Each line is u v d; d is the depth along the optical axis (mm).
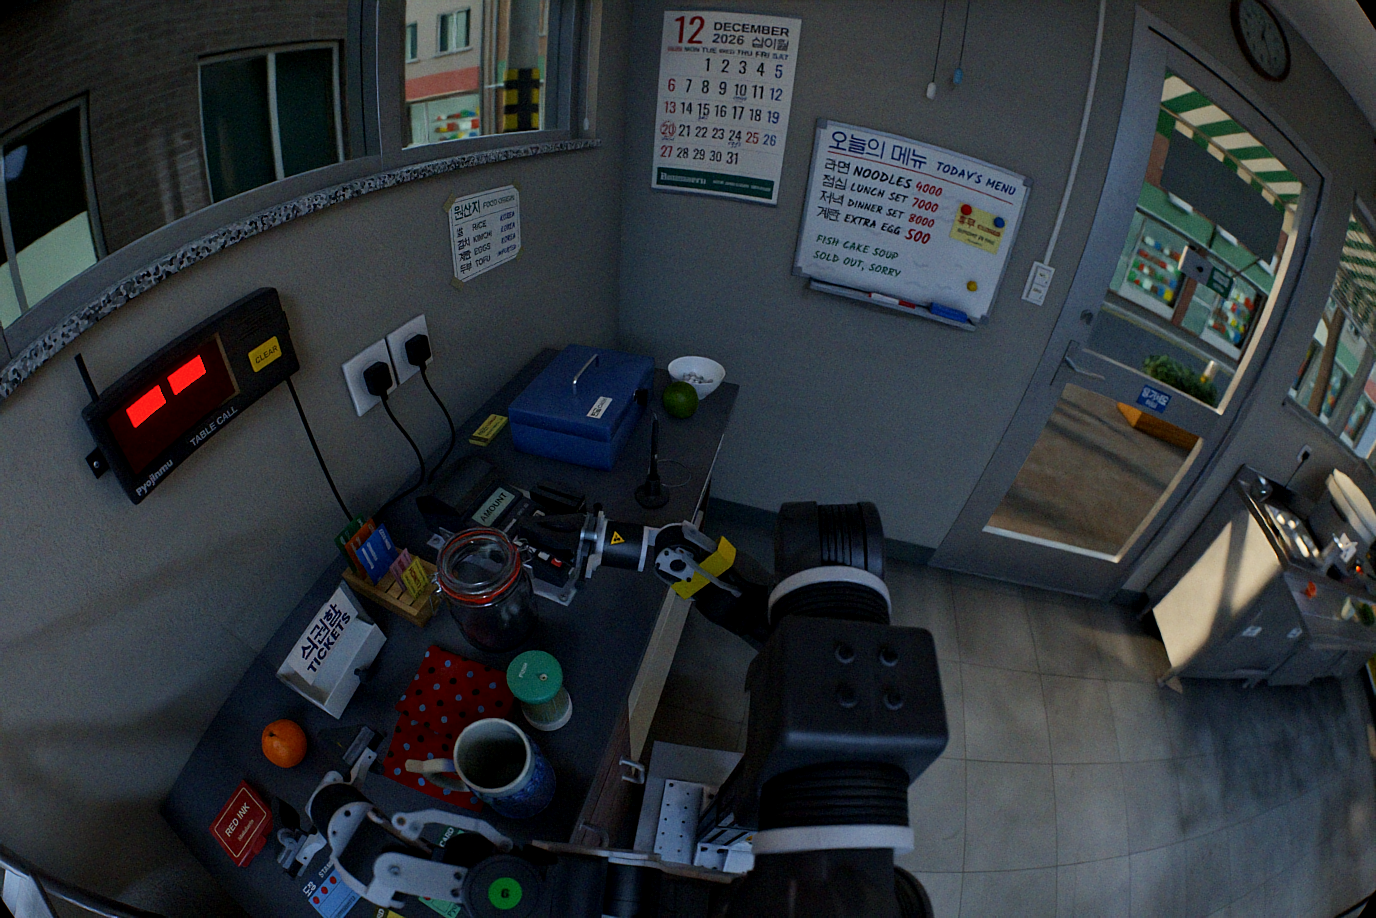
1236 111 507
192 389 312
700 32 986
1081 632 1633
